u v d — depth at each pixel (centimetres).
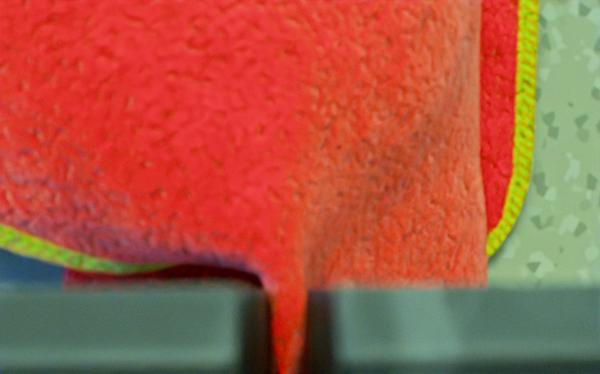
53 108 12.5
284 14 13.0
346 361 5.2
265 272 12.8
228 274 16.6
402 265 16.3
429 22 14.4
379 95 13.9
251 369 7.3
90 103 12.4
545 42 19.3
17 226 13.4
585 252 20.0
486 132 18.5
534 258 19.6
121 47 12.4
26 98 12.5
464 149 16.8
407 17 14.1
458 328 5.4
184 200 12.5
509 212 18.8
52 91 12.4
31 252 13.8
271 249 12.6
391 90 14.1
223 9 12.7
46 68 12.4
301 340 13.2
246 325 6.5
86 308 5.2
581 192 19.9
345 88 13.5
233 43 12.6
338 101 13.4
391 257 16.1
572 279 20.0
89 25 12.4
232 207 12.5
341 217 14.2
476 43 16.2
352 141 13.8
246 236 12.6
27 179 12.9
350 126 13.7
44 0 12.4
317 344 9.2
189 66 12.5
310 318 11.8
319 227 13.6
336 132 13.5
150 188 12.5
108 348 5.0
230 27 12.7
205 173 12.5
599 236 20.1
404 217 16.0
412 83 14.4
